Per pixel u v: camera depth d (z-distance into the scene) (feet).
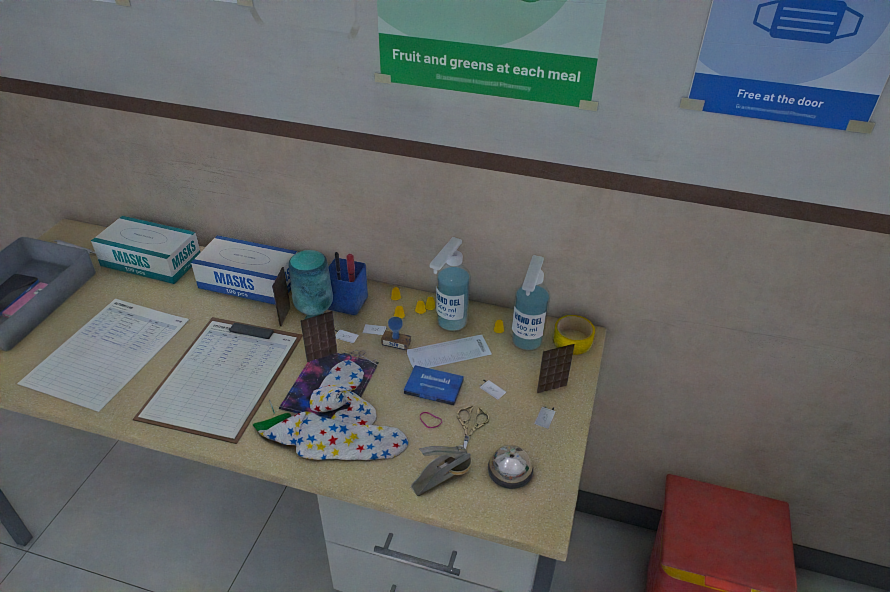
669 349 5.305
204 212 5.801
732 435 5.672
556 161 4.596
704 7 3.776
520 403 4.724
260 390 4.751
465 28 4.214
